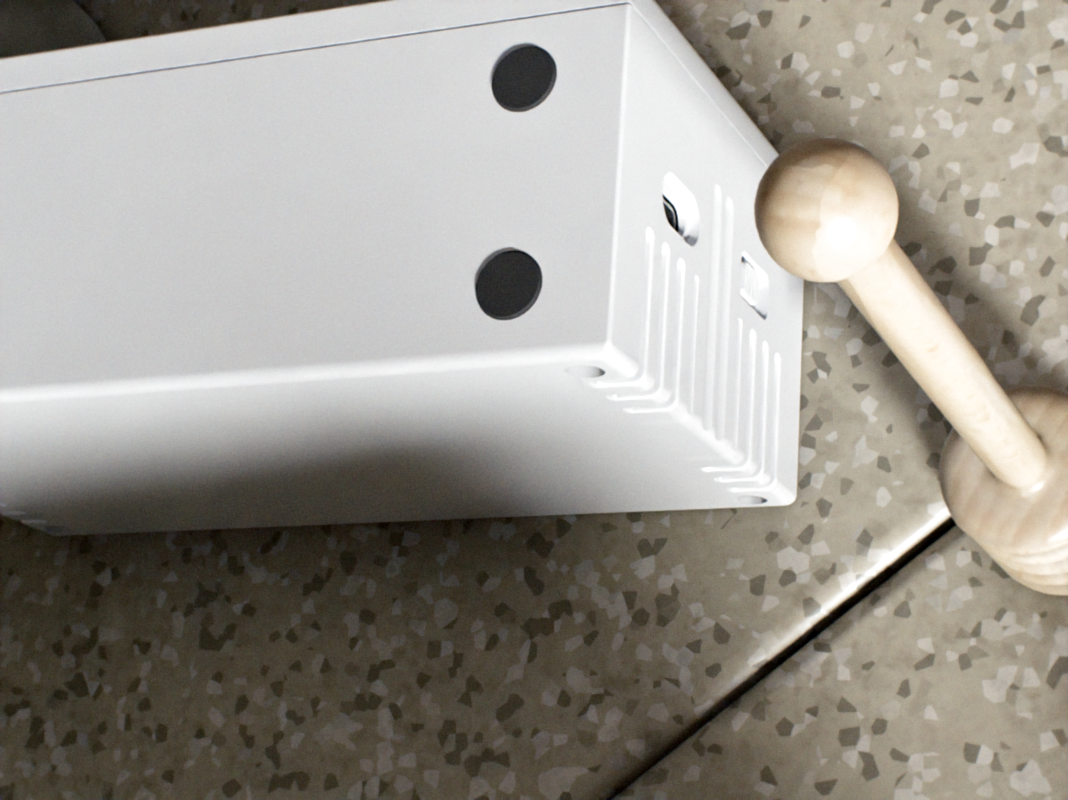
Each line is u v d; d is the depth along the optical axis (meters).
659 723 0.294
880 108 0.307
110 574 0.338
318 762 0.313
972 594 0.282
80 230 0.273
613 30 0.249
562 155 0.247
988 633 0.279
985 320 0.292
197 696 0.325
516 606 0.308
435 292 0.249
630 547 0.303
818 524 0.293
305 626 0.321
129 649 0.332
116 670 0.332
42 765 0.333
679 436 0.266
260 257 0.260
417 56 0.260
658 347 0.253
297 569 0.324
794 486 0.294
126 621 0.334
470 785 0.303
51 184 0.277
